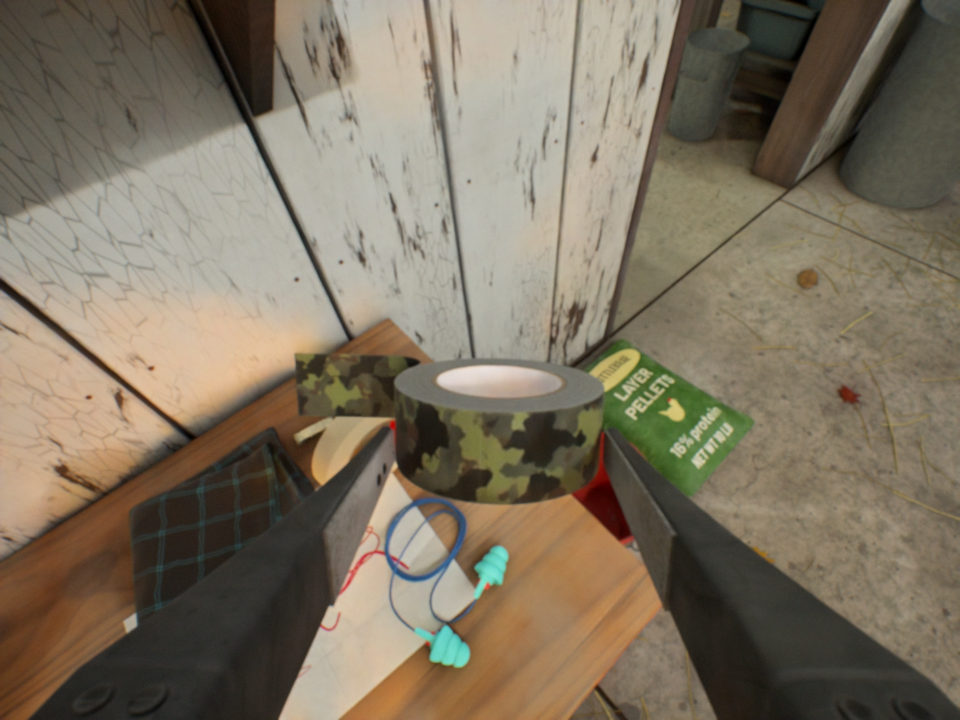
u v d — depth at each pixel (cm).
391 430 17.3
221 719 6.8
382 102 51.2
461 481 14.9
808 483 114.6
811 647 7.3
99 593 49.3
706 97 191.3
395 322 74.4
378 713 42.1
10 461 47.2
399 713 42.0
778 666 7.0
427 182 62.0
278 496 53.0
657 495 12.2
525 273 91.5
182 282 48.2
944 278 151.8
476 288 83.5
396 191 59.5
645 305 151.5
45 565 51.3
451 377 19.5
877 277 153.6
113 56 34.9
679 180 190.5
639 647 96.4
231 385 60.1
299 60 43.4
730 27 223.1
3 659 46.1
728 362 136.8
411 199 61.9
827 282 153.4
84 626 47.5
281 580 9.0
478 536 50.8
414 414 15.5
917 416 123.7
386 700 42.6
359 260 62.1
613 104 78.3
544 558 49.1
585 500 114.5
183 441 60.2
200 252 47.6
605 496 114.9
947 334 138.7
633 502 13.6
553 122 71.3
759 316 146.4
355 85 48.2
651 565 12.0
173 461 58.0
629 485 14.0
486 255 79.8
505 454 14.5
